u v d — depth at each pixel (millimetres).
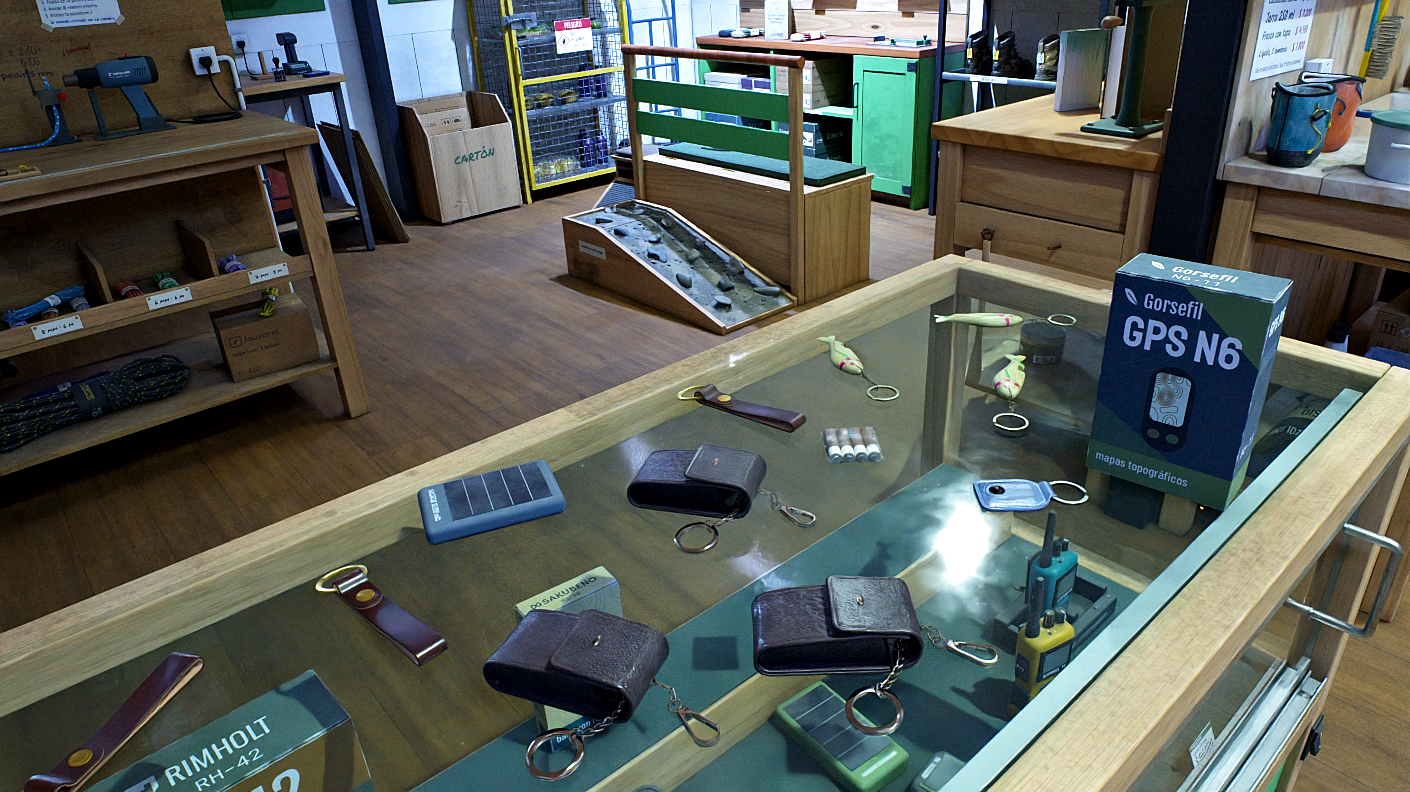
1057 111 2317
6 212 2116
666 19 5681
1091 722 484
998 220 2199
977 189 2238
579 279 3972
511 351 3292
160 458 2690
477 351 3307
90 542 2301
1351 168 1683
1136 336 646
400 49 4852
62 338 2273
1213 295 599
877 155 4750
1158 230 1878
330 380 3140
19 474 2639
